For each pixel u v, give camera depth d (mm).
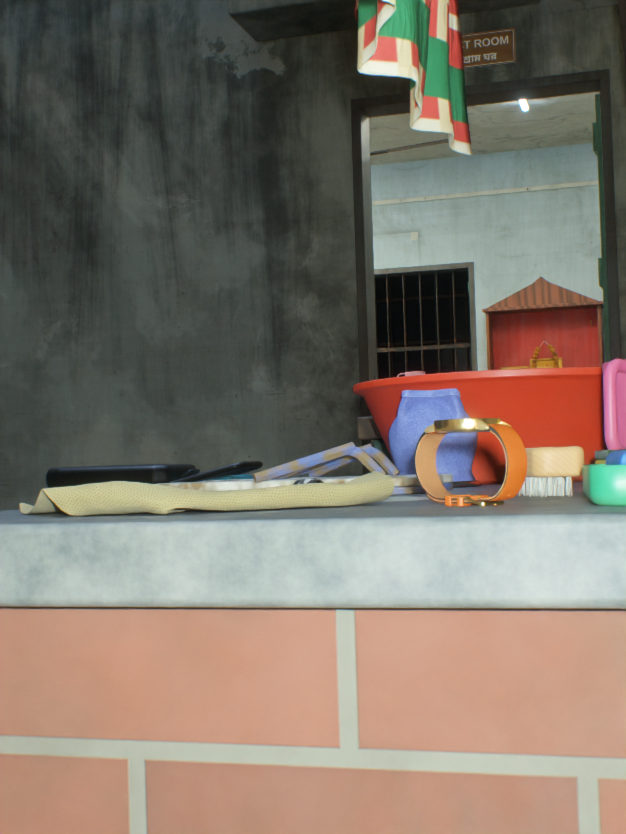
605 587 567
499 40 4203
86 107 4646
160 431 4518
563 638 601
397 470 1157
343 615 633
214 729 651
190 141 4520
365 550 600
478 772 611
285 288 4397
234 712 648
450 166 7420
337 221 4350
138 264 4564
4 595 655
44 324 4667
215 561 622
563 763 599
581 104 6401
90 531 643
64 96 4674
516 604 580
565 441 1338
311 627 638
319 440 4344
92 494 723
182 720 656
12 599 654
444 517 593
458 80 1035
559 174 7233
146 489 714
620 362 1102
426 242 7447
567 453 806
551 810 600
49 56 4697
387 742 624
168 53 4556
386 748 624
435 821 616
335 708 633
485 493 978
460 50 1042
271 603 614
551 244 7234
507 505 705
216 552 622
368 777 627
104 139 4620
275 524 615
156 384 4528
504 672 609
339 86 4364
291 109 4412
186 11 4541
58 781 676
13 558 655
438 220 7431
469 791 612
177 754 657
